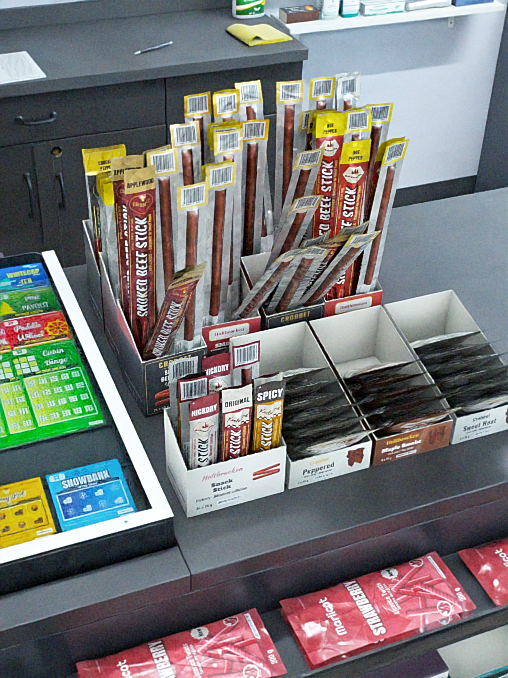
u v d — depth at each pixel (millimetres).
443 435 1432
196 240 1329
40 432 1447
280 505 1342
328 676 1283
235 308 1600
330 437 1306
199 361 1465
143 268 1406
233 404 1237
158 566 1251
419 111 3753
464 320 1586
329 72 3506
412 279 1813
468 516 1424
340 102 1610
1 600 1201
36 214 2914
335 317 1539
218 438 1288
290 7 3234
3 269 1771
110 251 1523
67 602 1202
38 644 1223
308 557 1334
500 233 1958
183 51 2866
